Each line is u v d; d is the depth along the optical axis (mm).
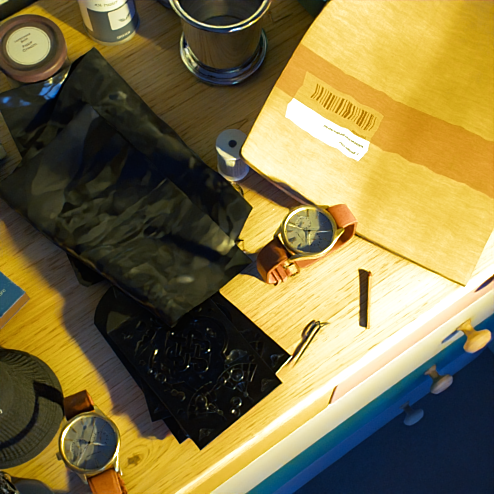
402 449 1653
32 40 786
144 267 739
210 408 708
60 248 760
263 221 777
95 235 757
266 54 828
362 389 981
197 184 761
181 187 769
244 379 715
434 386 1239
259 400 710
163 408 712
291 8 850
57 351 738
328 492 1627
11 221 777
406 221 771
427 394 1687
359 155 790
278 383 714
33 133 802
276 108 778
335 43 806
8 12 872
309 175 770
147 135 774
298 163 770
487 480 1635
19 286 757
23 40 786
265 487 1182
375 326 745
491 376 1699
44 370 717
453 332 1071
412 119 805
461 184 783
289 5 851
